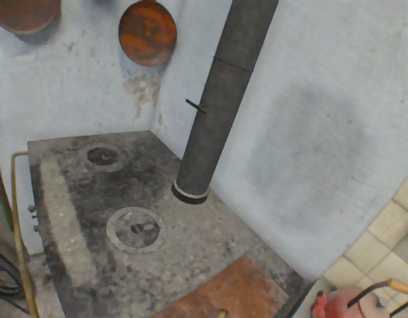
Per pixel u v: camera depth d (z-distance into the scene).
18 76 0.617
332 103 0.515
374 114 0.438
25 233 0.970
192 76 0.894
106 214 0.606
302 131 0.592
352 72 0.460
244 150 0.757
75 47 0.707
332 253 0.559
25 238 0.984
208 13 0.771
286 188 0.655
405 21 0.334
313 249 0.605
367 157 0.465
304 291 0.616
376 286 0.332
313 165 0.580
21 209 0.892
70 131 0.891
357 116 0.471
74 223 0.537
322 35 0.493
